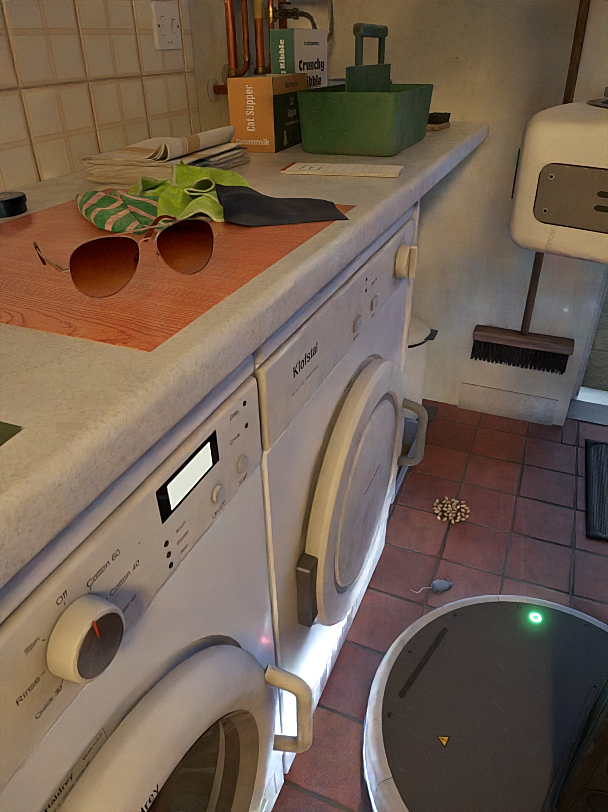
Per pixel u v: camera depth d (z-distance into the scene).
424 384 2.014
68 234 0.643
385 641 1.216
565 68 1.389
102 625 0.343
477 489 1.626
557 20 1.345
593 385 2.101
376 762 0.785
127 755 0.396
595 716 0.701
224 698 0.494
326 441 0.815
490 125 1.524
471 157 1.584
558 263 1.633
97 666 0.346
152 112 1.150
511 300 1.742
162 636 0.466
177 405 0.373
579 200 0.328
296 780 0.981
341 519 0.817
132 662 0.430
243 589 0.610
